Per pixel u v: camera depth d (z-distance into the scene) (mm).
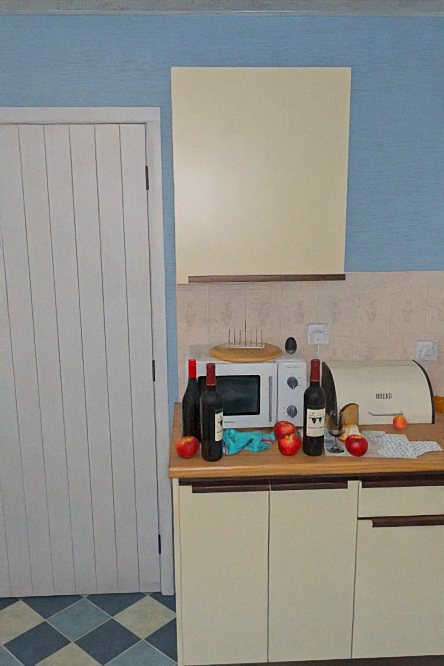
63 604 2705
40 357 2512
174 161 2068
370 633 2145
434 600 2128
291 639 2135
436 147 2402
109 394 2560
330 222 2138
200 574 2062
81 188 2373
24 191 2366
